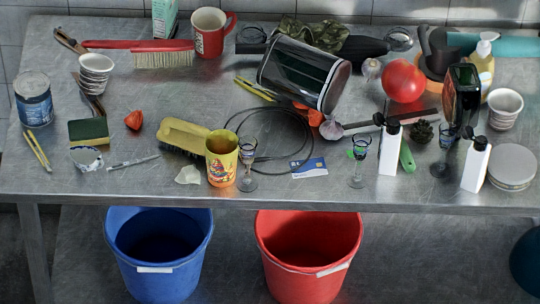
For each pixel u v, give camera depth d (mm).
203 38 3320
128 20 3465
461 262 3784
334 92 3165
